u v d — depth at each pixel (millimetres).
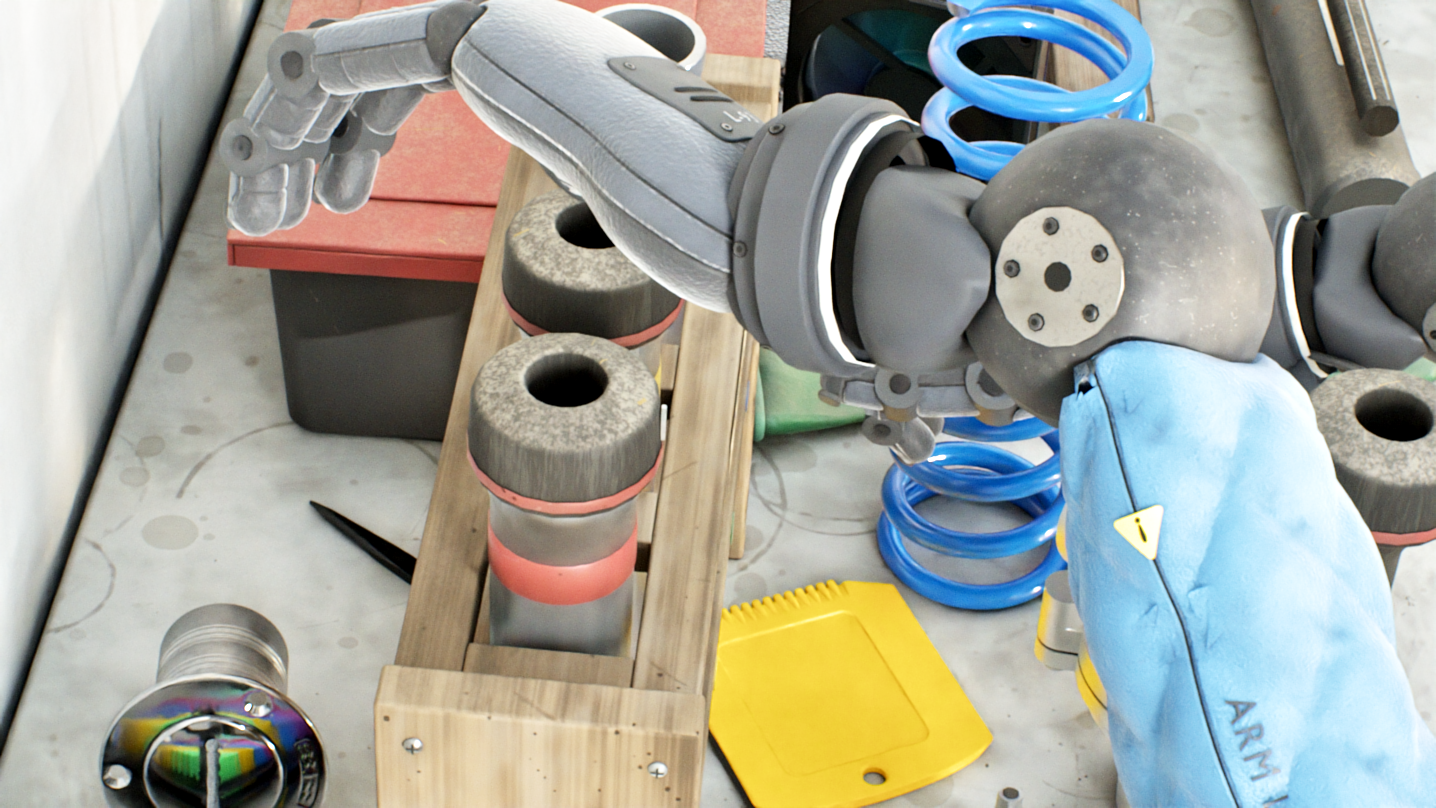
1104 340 676
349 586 1287
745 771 1213
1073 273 678
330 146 838
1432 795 671
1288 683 663
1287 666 662
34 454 1244
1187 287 675
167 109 1435
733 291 732
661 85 753
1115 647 677
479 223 1281
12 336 1193
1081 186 681
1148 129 696
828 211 712
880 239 700
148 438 1349
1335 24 1508
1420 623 1303
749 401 1254
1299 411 683
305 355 1322
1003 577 1311
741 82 1157
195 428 1356
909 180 709
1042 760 1232
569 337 922
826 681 1254
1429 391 939
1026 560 1320
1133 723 681
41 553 1270
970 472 1348
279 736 1140
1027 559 1321
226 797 1147
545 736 908
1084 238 676
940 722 1238
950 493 1256
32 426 1237
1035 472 1254
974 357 735
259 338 1405
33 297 1220
